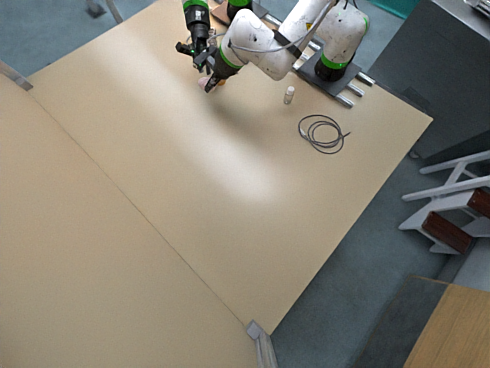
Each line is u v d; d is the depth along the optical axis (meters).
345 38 0.797
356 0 2.278
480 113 1.131
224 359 0.420
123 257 0.428
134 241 0.536
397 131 0.925
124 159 0.875
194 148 0.893
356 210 0.808
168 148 0.893
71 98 0.976
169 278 0.522
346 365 1.226
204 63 0.736
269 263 0.744
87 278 0.303
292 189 0.835
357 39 0.797
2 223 0.272
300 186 0.839
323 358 1.235
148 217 0.796
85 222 0.423
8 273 0.226
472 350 0.857
